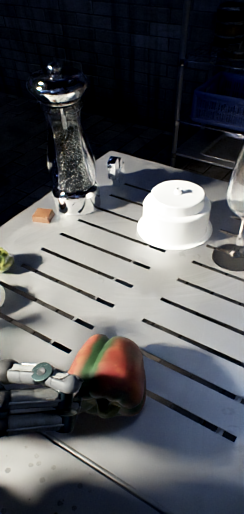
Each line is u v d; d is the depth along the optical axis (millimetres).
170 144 2351
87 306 496
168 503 339
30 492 349
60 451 373
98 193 621
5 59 2730
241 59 1621
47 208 645
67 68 484
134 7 2001
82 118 2639
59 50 2437
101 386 346
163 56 2115
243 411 394
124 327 471
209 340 454
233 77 1903
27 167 2216
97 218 622
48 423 296
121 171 672
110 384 347
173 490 346
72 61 2448
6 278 536
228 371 426
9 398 285
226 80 2030
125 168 724
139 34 2097
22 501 344
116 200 654
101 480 354
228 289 508
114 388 346
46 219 610
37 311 493
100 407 354
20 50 2605
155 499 341
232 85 1935
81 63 2427
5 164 2252
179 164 2186
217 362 434
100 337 404
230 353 441
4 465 365
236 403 400
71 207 613
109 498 343
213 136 2171
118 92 2437
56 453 371
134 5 1996
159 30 2022
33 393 296
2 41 2626
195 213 535
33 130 2534
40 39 2452
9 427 283
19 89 2876
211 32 1899
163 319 478
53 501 343
